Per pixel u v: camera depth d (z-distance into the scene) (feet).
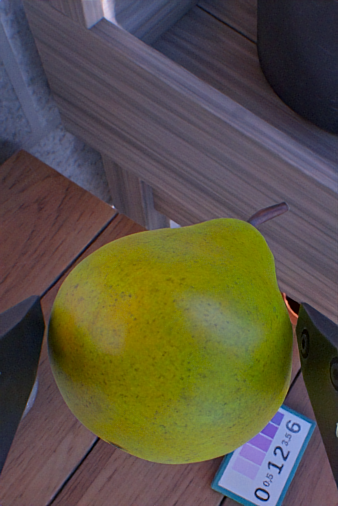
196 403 0.338
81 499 1.156
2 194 1.361
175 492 1.205
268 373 0.369
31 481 1.146
